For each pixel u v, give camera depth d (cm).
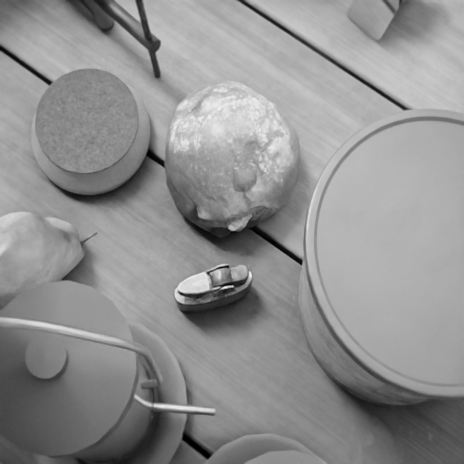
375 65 60.2
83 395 34.2
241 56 60.2
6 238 48.1
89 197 56.6
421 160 44.1
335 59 60.5
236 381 53.1
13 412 34.3
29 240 48.6
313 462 34.5
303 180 57.4
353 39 60.8
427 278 42.2
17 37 60.2
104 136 54.8
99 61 59.8
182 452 51.7
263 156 52.2
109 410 34.8
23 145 57.7
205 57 60.1
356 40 60.8
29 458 51.4
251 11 61.4
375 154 44.1
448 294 41.9
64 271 52.3
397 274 42.2
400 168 43.9
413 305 41.7
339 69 60.1
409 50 60.7
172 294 54.7
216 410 52.6
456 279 42.2
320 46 60.6
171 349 53.7
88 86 55.9
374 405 52.9
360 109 59.2
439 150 44.3
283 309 54.6
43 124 55.0
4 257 47.7
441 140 44.5
